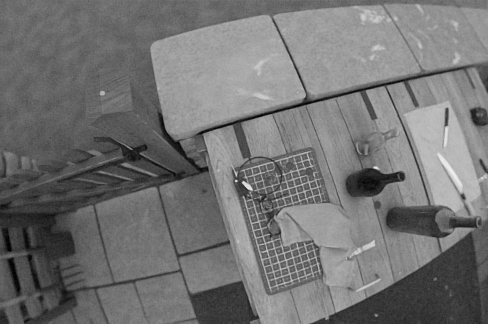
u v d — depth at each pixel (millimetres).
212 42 853
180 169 1327
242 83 819
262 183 775
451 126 854
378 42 890
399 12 946
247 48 852
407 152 819
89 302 1373
